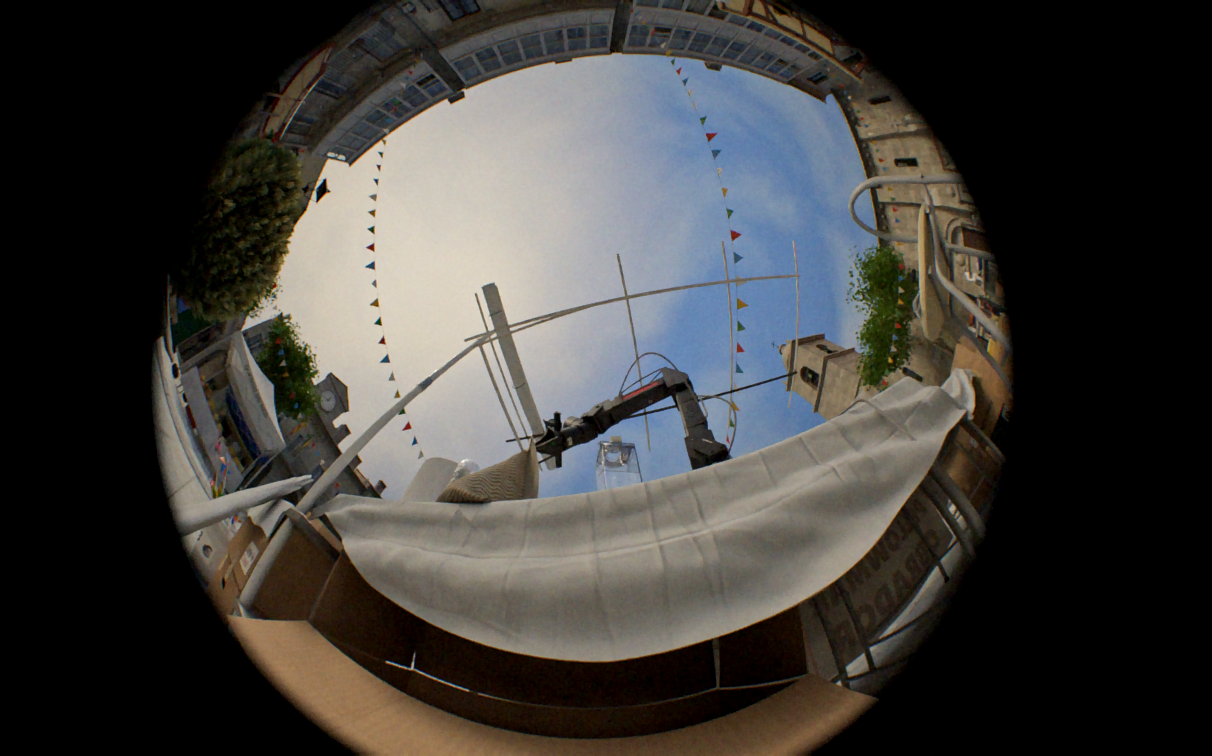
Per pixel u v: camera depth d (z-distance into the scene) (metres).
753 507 0.208
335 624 0.139
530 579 0.190
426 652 0.290
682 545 0.195
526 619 0.159
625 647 0.126
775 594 0.124
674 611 0.148
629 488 0.301
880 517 0.105
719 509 0.233
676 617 0.142
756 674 0.142
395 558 0.213
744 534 0.179
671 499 0.269
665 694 0.227
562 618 0.156
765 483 0.238
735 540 0.178
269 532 0.166
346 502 0.351
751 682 0.137
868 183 0.169
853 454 0.194
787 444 0.273
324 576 0.263
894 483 0.118
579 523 0.271
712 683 0.220
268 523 0.183
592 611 0.159
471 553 0.244
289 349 5.587
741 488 0.247
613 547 0.222
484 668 0.291
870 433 0.205
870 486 0.140
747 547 0.170
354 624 0.182
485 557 0.236
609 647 0.129
